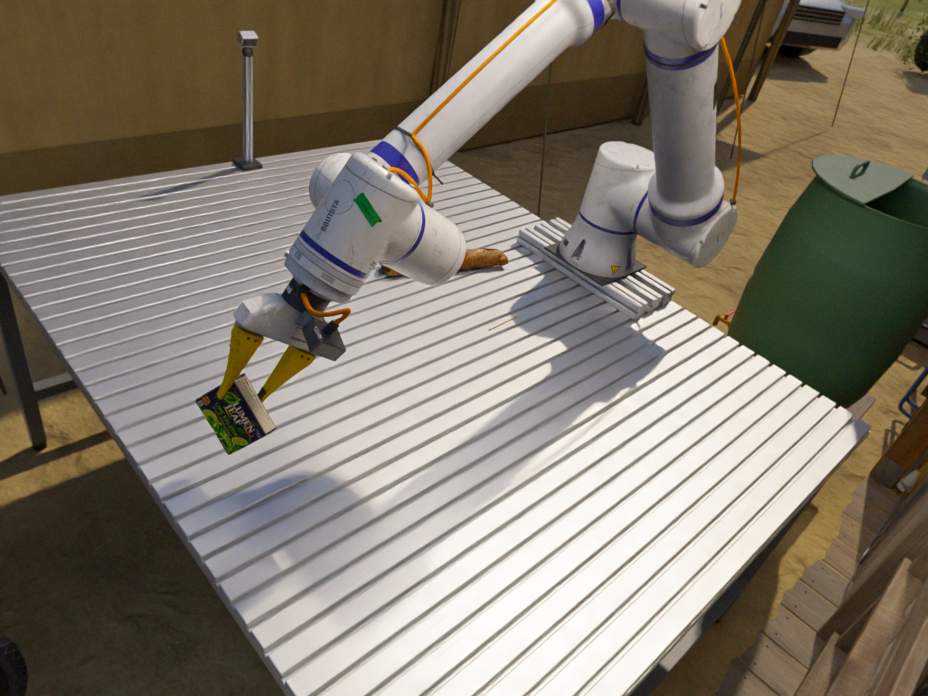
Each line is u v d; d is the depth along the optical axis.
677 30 1.040
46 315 1.301
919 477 2.478
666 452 1.328
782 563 2.195
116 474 1.986
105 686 1.536
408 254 0.897
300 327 0.883
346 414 1.245
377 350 1.414
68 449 2.022
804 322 2.014
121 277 1.435
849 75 8.859
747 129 6.018
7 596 1.652
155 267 1.491
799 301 2.008
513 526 1.117
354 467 1.151
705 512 1.223
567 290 1.751
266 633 0.902
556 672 0.948
